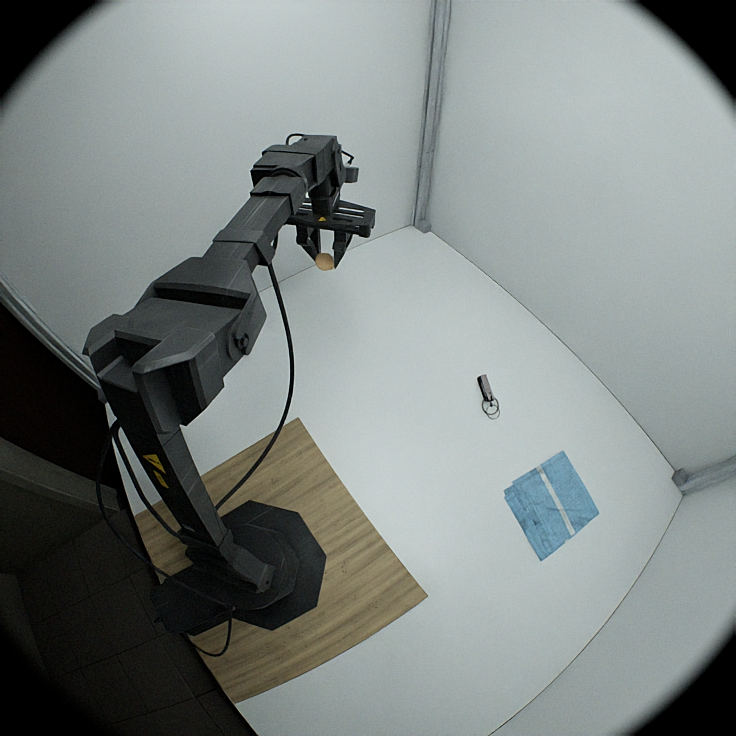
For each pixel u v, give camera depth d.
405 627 0.402
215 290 0.208
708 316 0.342
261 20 0.297
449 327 0.703
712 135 0.199
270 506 0.483
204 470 0.533
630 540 0.443
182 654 0.823
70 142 0.268
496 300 0.749
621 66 0.246
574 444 0.556
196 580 0.374
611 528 0.461
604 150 0.369
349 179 0.454
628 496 0.490
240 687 0.322
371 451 0.560
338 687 0.344
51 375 0.645
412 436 0.574
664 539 0.421
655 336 0.459
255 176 0.304
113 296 0.507
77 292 0.443
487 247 0.743
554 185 0.495
